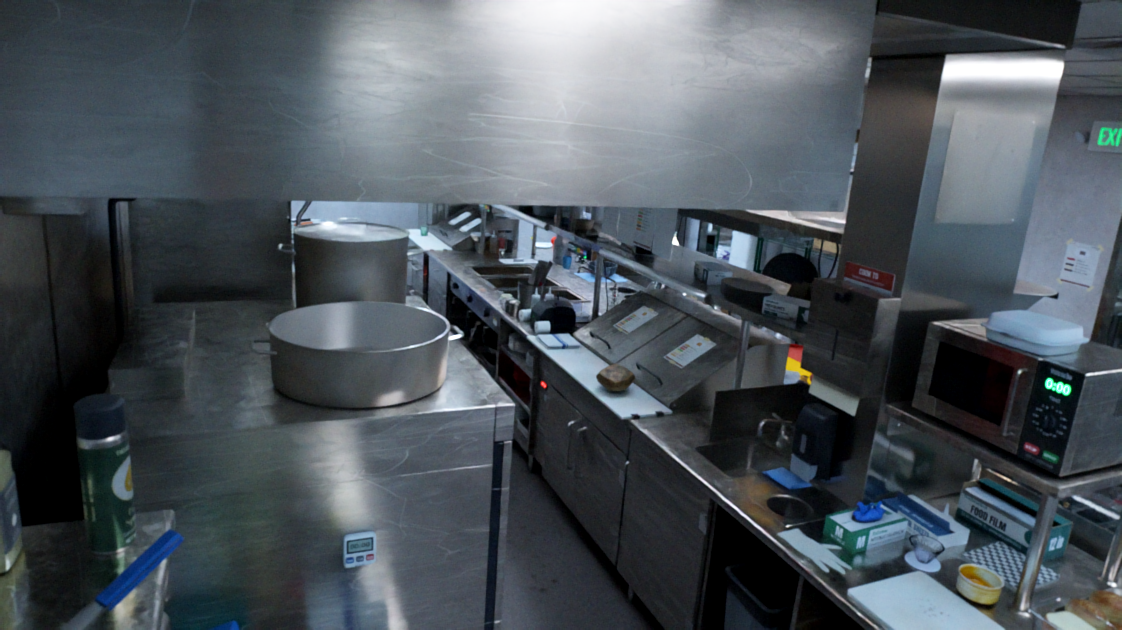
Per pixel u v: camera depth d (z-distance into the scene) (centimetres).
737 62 146.8
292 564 152.4
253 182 117.7
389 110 123.1
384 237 195.2
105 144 108.4
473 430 161.0
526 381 497.6
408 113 124.5
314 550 153.5
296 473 147.8
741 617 261.6
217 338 191.1
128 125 108.9
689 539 285.1
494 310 493.4
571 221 480.6
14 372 148.9
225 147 114.8
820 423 263.0
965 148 232.9
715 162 150.7
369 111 121.9
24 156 104.7
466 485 163.8
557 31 130.9
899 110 236.8
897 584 215.8
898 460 258.6
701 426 323.4
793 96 154.1
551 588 351.1
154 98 109.3
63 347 190.6
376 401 154.6
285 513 149.0
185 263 229.2
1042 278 501.0
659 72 140.7
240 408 150.0
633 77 138.9
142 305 227.4
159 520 117.6
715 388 346.5
